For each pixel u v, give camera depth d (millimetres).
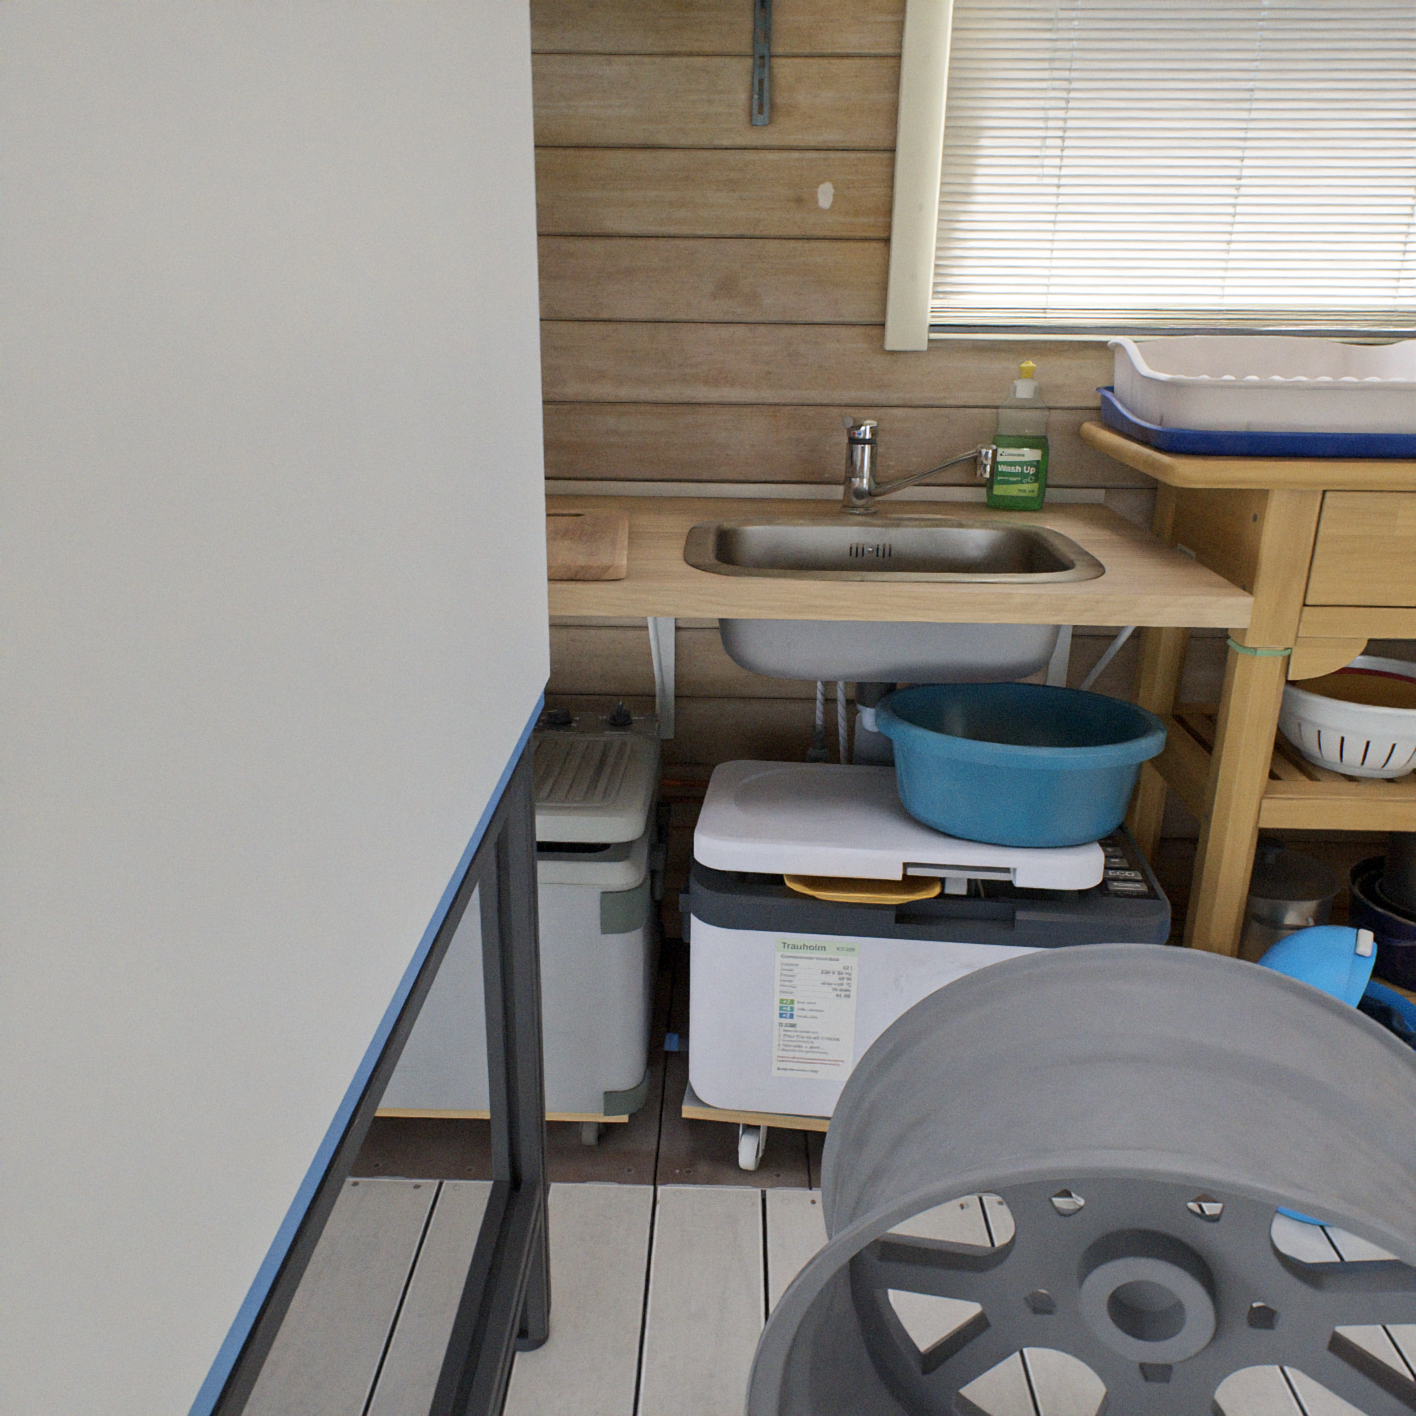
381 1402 1275
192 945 396
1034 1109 913
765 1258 1487
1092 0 1638
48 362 307
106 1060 343
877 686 1596
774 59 1710
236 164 418
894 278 1775
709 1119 1580
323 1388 1290
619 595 1357
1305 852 2078
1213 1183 769
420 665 673
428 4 663
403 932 650
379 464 588
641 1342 1356
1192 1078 918
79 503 323
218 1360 440
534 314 1017
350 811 555
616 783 1538
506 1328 1089
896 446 1876
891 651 1453
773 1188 1578
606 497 1891
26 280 297
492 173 838
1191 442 1425
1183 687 1989
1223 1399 1293
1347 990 1441
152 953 369
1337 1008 987
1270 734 1510
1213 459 1402
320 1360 1323
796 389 1852
